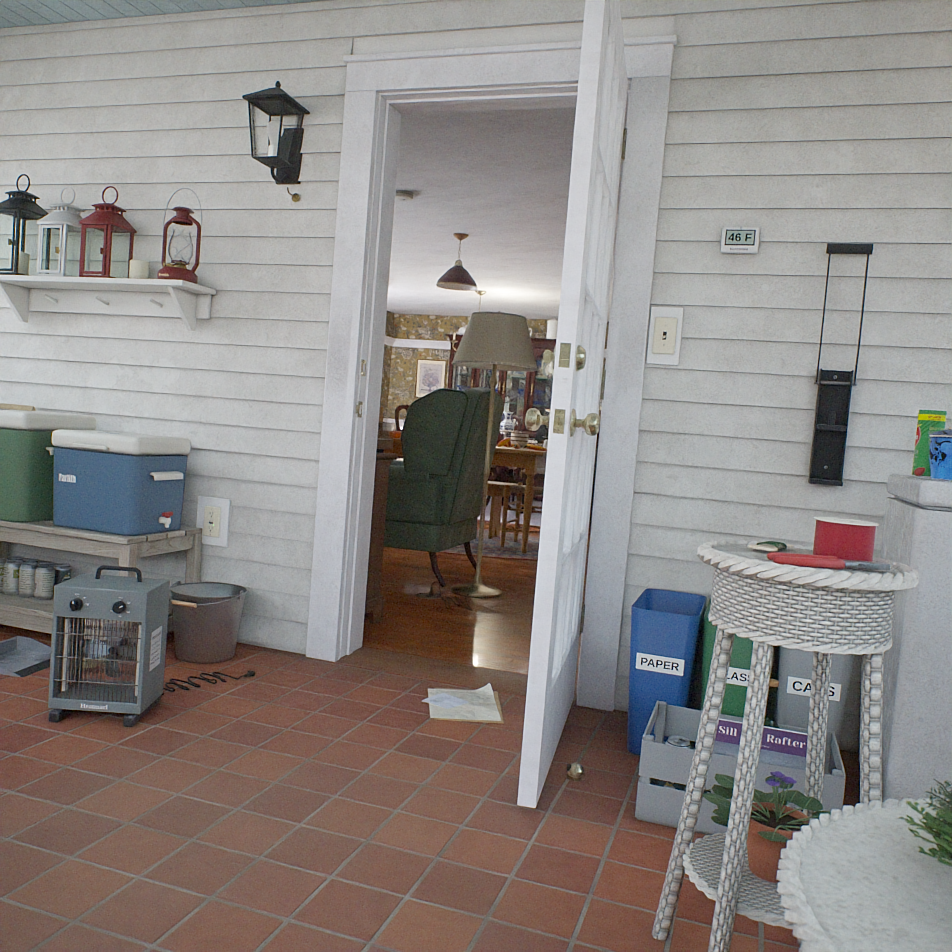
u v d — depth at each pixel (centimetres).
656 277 272.3
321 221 307.9
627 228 272.5
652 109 269.1
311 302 310.2
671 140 268.8
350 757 224.1
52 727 228.2
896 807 106.4
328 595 309.3
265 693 269.2
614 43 219.9
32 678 265.7
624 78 258.6
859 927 78.6
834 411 255.6
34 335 350.1
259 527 319.1
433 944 146.7
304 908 154.3
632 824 198.4
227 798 195.1
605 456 276.8
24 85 348.1
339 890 161.0
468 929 151.9
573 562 248.9
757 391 263.4
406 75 294.3
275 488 317.2
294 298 312.5
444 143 449.2
